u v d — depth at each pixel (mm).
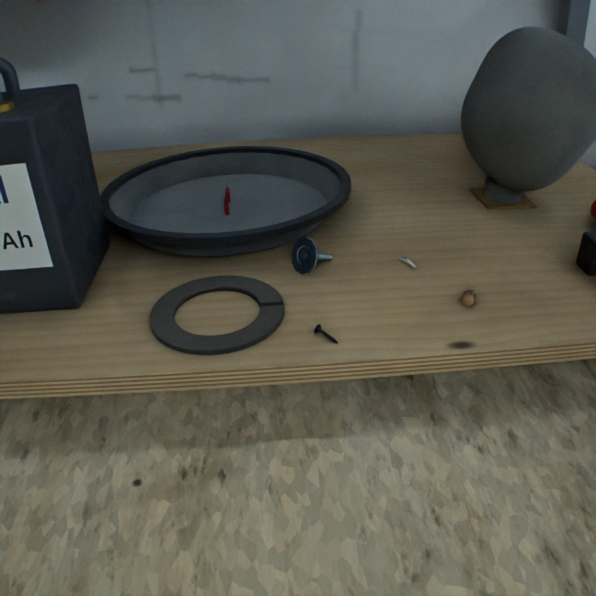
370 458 586
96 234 575
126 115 958
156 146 995
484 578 461
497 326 479
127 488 555
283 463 583
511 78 606
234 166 811
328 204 618
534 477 554
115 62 905
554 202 716
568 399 651
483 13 906
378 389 679
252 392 680
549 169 609
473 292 507
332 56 933
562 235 630
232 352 456
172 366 442
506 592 448
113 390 441
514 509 522
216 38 900
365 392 675
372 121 1003
